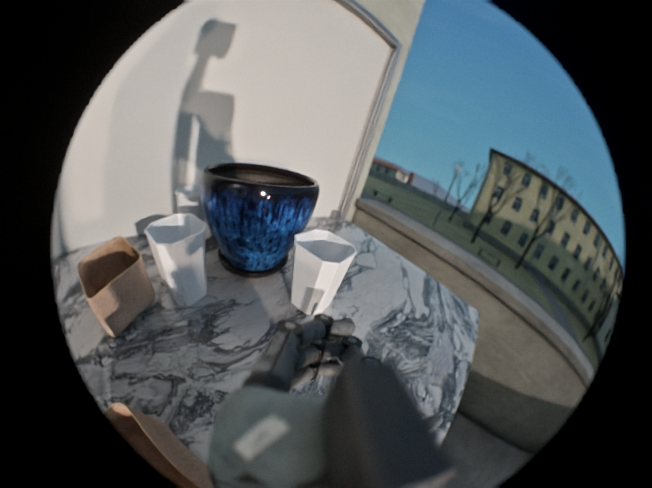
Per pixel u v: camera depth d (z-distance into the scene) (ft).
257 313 1.002
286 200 0.888
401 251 3.478
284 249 1.162
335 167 2.443
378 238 3.824
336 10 0.867
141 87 0.409
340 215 2.905
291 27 0.872
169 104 0.737
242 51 0.835
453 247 3.039
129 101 0.395
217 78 0.888
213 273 1.133
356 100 1.966
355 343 0.389
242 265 1.126
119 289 0.420
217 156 1.348
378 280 1.723
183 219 0.841
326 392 0.707
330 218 2.861
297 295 1.098
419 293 1.717
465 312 1.614
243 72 0.998
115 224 0.804
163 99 0.664
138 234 1.055
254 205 0.814
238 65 0.919
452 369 0.946
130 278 0.498
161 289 0.808
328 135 2.056
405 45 2.109
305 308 1.099
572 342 1.012
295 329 0.284
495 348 2.174
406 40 2.018
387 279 1.784
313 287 0.983
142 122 0.633
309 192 1.004
